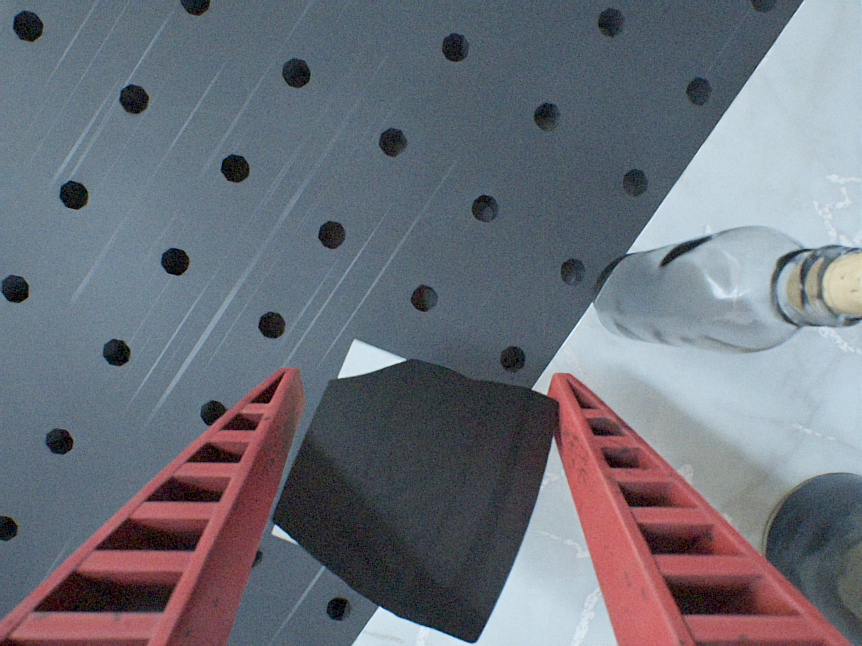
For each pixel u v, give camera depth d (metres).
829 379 0.188
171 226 0.172
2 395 0.175
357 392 0.098
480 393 0.102
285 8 0.167
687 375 0.185
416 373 0.101
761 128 0.178
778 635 0.058
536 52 0.173
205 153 0.170
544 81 0.174
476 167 0.176
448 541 0.096
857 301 0.082
